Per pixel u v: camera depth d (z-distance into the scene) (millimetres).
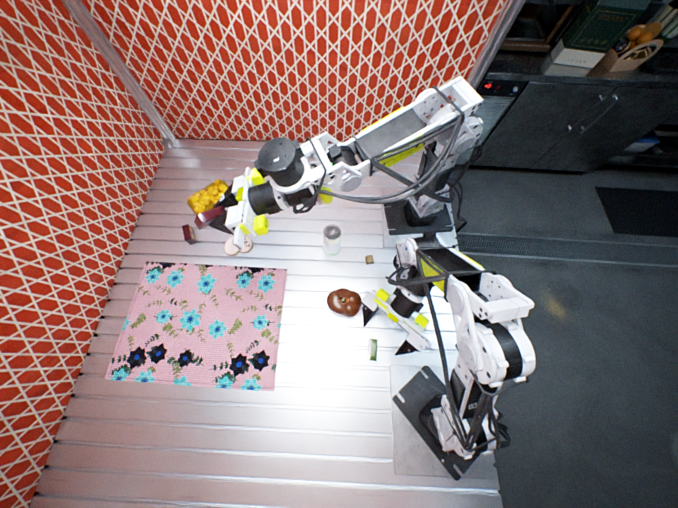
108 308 740
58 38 590
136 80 790
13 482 534
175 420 631
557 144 1735
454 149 484
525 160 1889
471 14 606
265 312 733
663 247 1815
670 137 2000
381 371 675
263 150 386
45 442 595
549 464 1322
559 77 1338
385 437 618
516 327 359
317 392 655
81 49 644
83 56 650
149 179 904
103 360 684
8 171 509
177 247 816
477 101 403
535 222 1894
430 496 573
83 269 674
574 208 1943
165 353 689
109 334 715
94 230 701
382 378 668
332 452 606
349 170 418
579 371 1496
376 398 650
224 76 770
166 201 891
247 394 653
